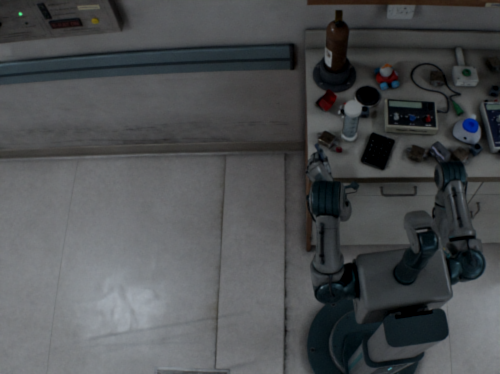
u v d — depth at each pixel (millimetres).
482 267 1487
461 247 1510
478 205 2069
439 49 2057
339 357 2344
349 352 2334
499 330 2456
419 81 2001
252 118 2644
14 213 2927
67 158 3041
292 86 2383
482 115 1906
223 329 2579
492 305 2509
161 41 2108
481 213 2184
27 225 2889
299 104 2516
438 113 1938
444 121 1923
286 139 2829
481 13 1876
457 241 1517
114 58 2176
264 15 1958
